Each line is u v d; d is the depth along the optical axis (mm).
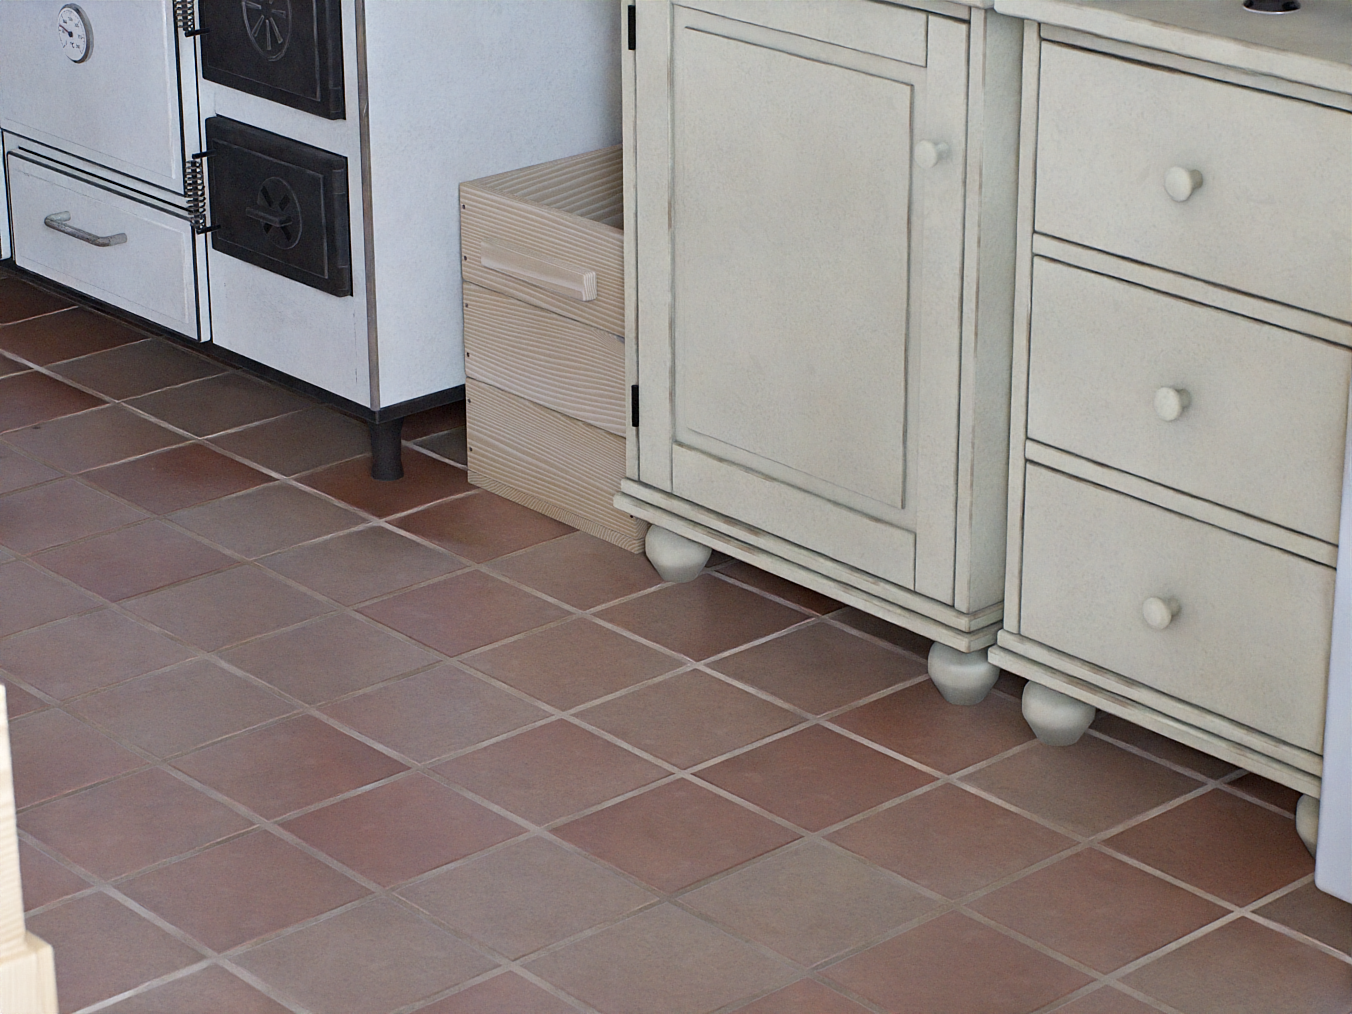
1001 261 3540
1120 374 3405
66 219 4695
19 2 4642
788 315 3761
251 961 3221
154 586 4070
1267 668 3355
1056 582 3547
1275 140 3182
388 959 3223
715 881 3367
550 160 4384
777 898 3333
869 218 3625
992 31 3434
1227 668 3395
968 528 3626
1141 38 3241
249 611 3999
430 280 4304
